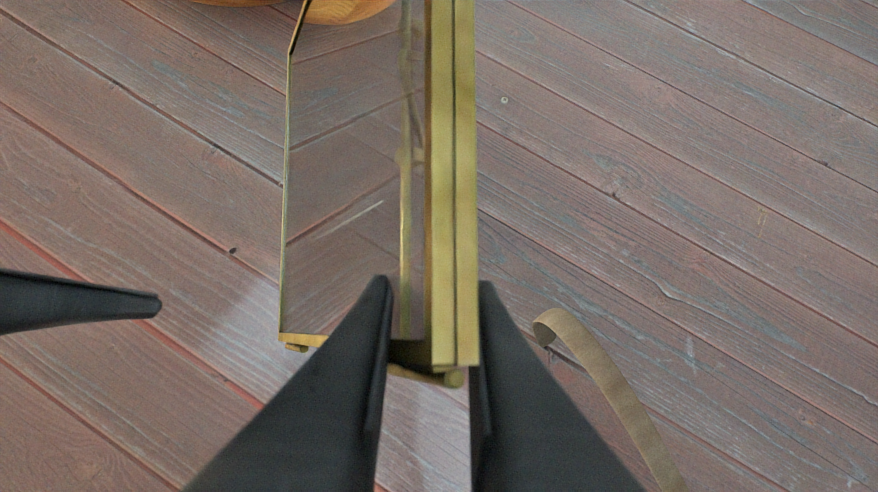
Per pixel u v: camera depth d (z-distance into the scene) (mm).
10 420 391
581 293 455
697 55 560
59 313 121
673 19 576
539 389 87
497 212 478
